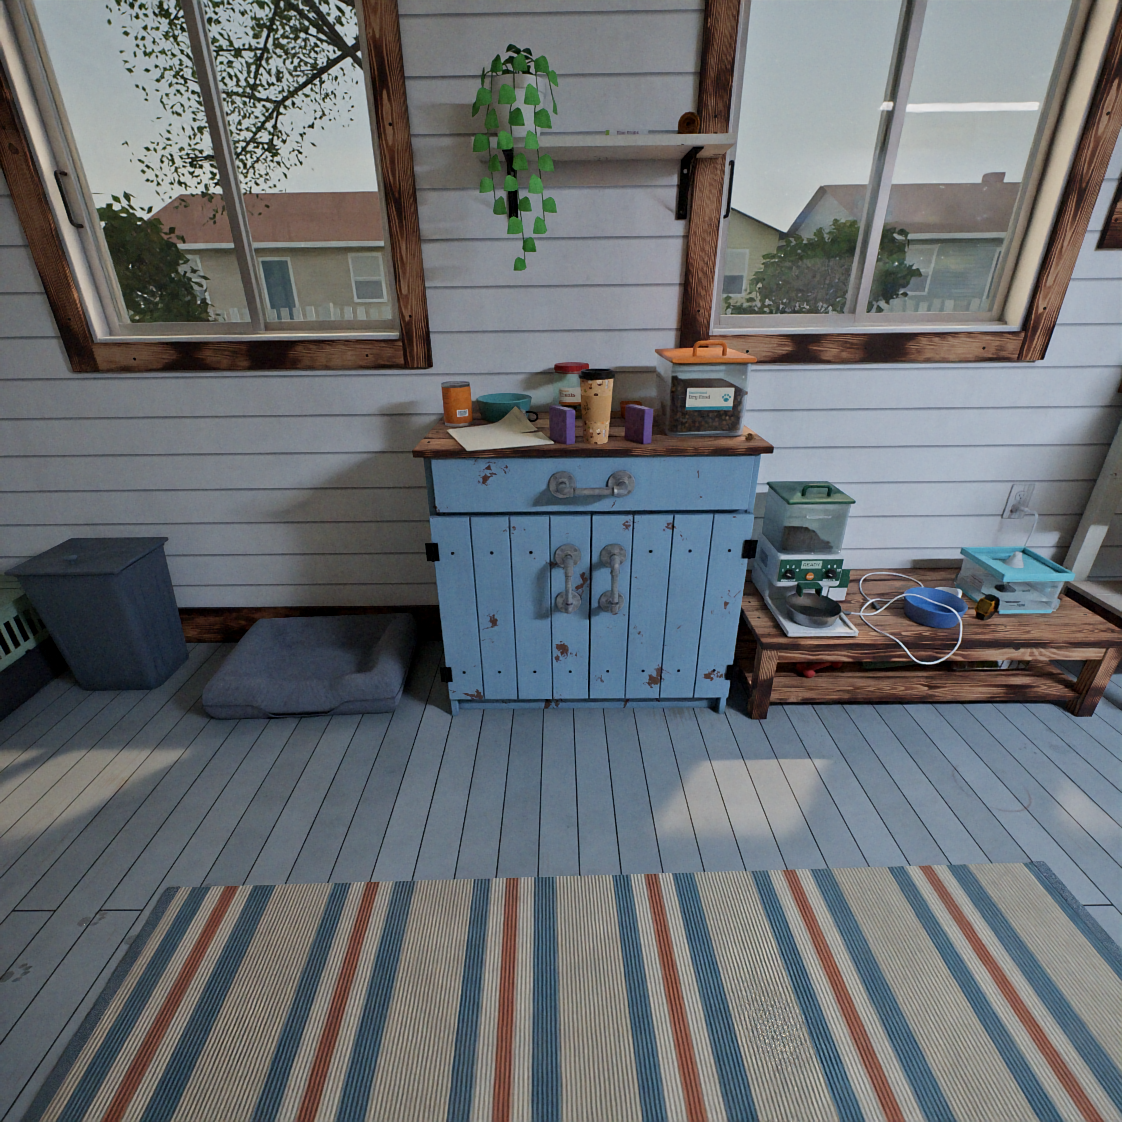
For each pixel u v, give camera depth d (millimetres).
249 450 1791
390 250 1555
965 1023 974
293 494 1852
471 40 1367
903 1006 999
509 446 1333
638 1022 982
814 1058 933
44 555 1722
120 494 1853
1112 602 1763
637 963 1068
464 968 1063
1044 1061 925
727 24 1338
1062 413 1736
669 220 1524
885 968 1055
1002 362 1674
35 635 1825
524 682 1626
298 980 1048
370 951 1093
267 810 1400
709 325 1616
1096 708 1700
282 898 1191
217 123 1481
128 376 1697
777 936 1109
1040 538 1910
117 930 1139
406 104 1408
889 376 1691
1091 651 1576
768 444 1335
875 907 1159
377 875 1240
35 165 1472
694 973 1051
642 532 1430
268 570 1969
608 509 1404
